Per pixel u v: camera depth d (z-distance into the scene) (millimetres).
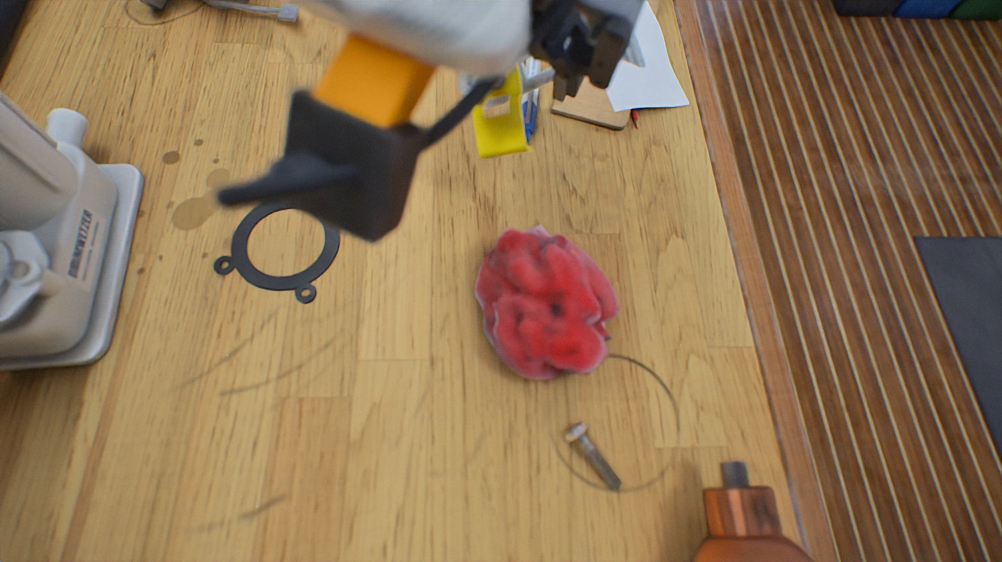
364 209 178
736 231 375
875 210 1485
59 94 390
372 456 298
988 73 1741
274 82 407
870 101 1658
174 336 320
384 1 143
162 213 354
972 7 1795
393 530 284
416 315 335
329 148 173
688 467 306
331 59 420
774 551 242
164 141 378
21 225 289
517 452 304
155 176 366
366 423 306
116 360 312
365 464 297
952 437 1228
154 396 305
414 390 315
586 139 401
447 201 371
